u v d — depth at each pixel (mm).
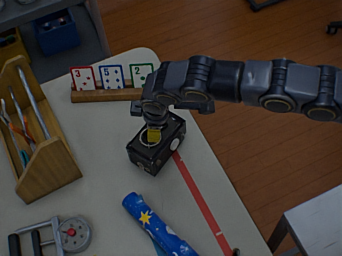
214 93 513
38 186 878
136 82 1046
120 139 996
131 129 1011
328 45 2109
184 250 786
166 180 927
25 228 865
